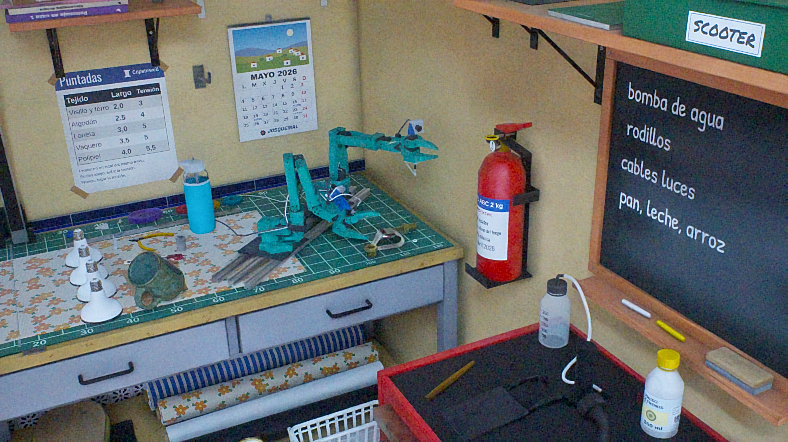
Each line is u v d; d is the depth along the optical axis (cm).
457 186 212.3
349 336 274.1
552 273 179.4
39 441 230.4
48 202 229.1
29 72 214.6
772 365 126.3
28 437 241.3
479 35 186.9
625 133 146.5
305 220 208.3
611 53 144.4
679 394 130.8
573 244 169.8
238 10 233.2
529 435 135.9
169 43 228.0
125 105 228.7
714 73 91.9
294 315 197.2
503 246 179.3
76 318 182.4
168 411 240.9
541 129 171.9
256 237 213.9
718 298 133.9
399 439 141.8
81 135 226.3
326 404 239.8
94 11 195.1
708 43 92.1
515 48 174.5
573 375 151.4
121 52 223.1
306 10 242.3
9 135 218.1
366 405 237.1
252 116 246.3
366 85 254.5
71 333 176.7
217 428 236.2
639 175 145.4
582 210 164.5
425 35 211.3
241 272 196.7
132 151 234.4
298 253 210.5
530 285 189.0
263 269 198.5
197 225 221.4
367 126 260.7
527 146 178.1
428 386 149.5
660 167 140.1
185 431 232.5
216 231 224.5
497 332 208.6
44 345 172.5
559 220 172.7
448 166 214.6
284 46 242.7
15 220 215.7
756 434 133.4
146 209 236.6
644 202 145.7
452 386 149.3
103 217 236.8
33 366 173.2
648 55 100.9
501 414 138.2
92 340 174.8
